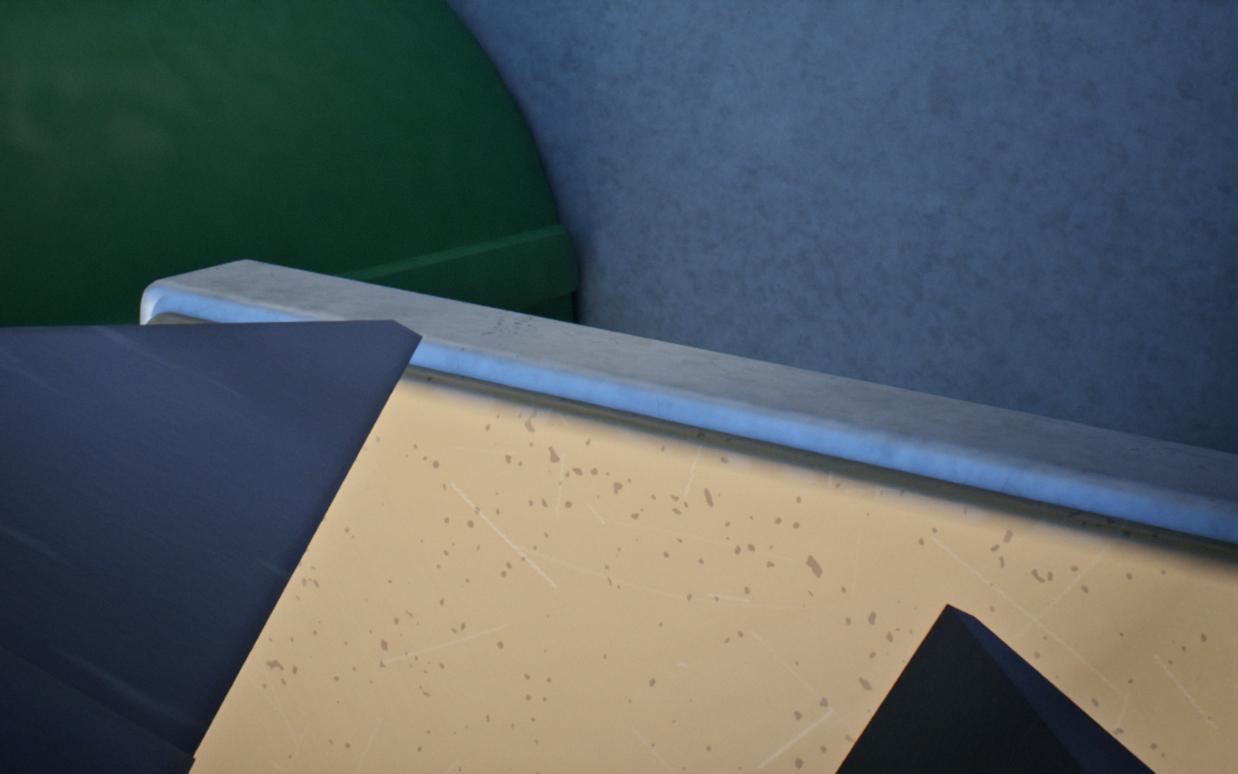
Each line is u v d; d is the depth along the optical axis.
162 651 0.052
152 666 0.051
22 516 0.056
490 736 0.323
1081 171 1.036
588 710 0.314
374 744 0.334
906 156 1.081
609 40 1.163
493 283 1.072
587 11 1.169
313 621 0.339
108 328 0.075
